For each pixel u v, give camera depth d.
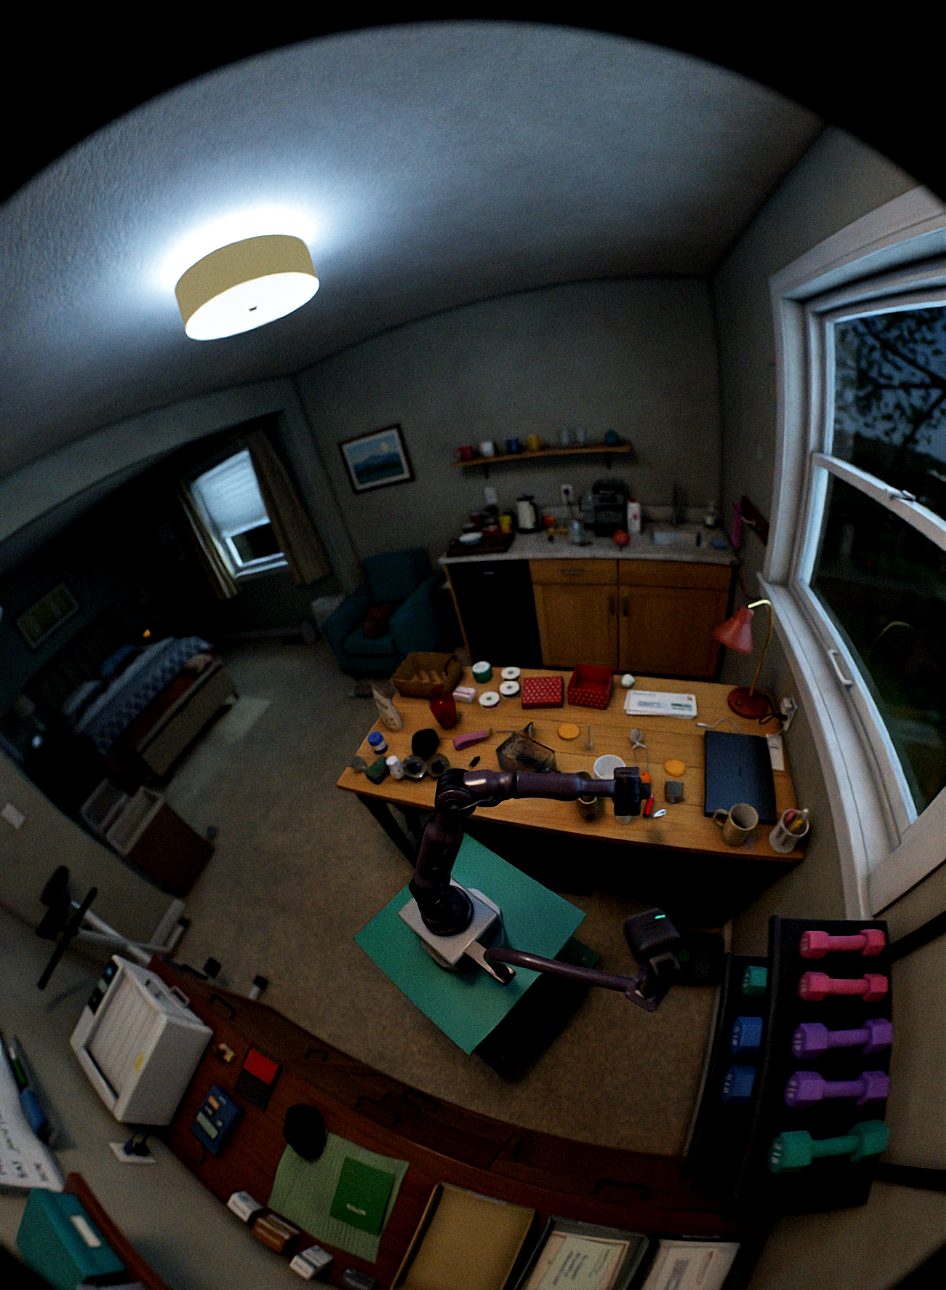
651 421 1.785
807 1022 0.348
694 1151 0.378
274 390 2.023
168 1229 0.217
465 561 2.280
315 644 3.933
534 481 2.326
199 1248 0.212
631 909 1.533
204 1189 0.409
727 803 0.973
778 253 0.407
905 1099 0.176
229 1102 0.589
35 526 1.732
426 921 0.903
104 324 0.433
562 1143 0.831
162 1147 0.471
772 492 1.094
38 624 2.926
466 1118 0.911
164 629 4.367
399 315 1.533
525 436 2.119
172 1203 0.298
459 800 0.645
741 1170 0.229
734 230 0.508
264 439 2.458
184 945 1.752
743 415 1.240
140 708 2.936
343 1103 0.634
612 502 1.953
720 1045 0.510
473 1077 1.169
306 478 2.573
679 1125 0.854
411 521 2.833
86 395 0.729
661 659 2.308
